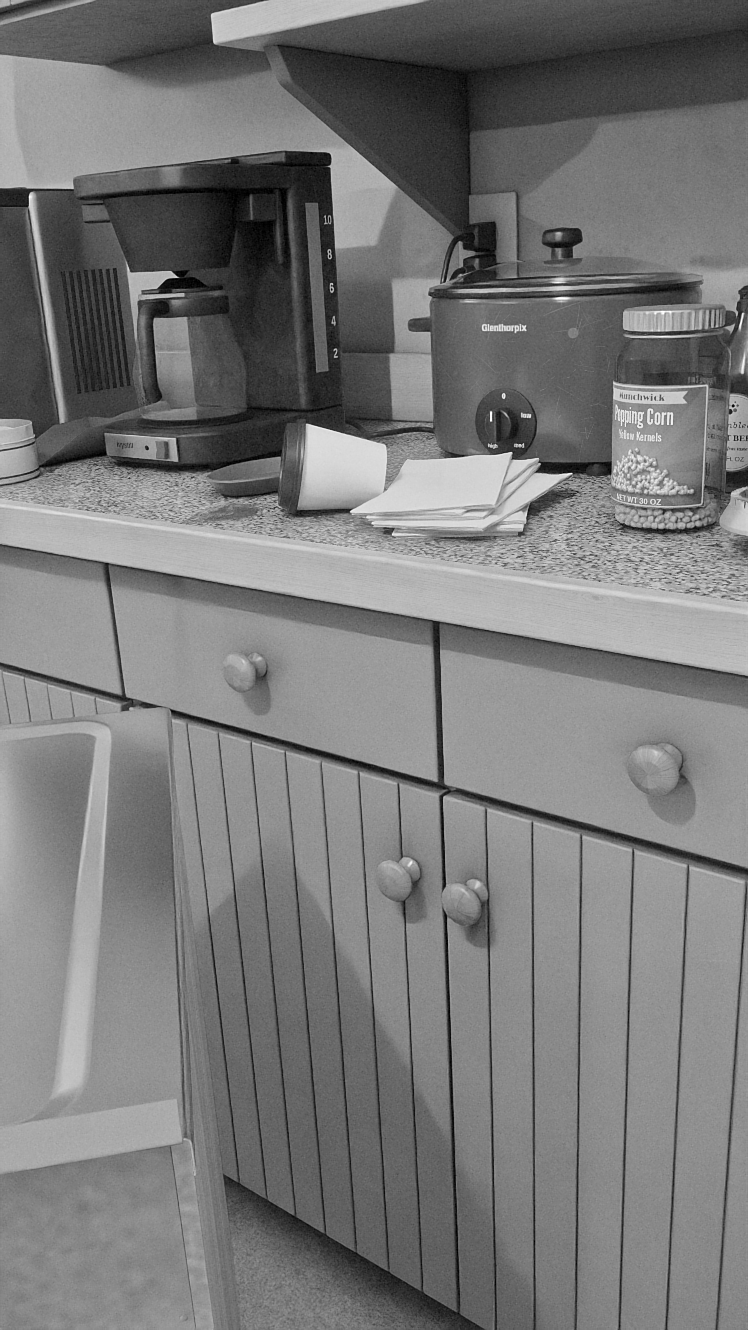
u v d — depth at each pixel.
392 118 1.296
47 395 1.443
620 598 0.771
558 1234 1.042
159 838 0.715
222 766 1.133
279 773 1.084
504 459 1.085
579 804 0.884
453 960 1.018
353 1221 1.230
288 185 1.288
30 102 1.870
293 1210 1.293
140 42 1.578
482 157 1.419
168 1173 0.504
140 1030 0.538
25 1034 0.547
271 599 1.021
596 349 1.109
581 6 1.032
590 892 0.902
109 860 0.692
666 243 1.314
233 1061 1.276
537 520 0.984
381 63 1.266
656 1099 0.925
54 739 0.886
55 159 1.875
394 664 0.956
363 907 1.069
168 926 0.620
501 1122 1.043
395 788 0.998
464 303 1.164
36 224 1.392
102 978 0.578
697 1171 0.921
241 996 1.229
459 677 0.918
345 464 1.018
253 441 1.312
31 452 1.297
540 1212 1.047
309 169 1.310
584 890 0.905
